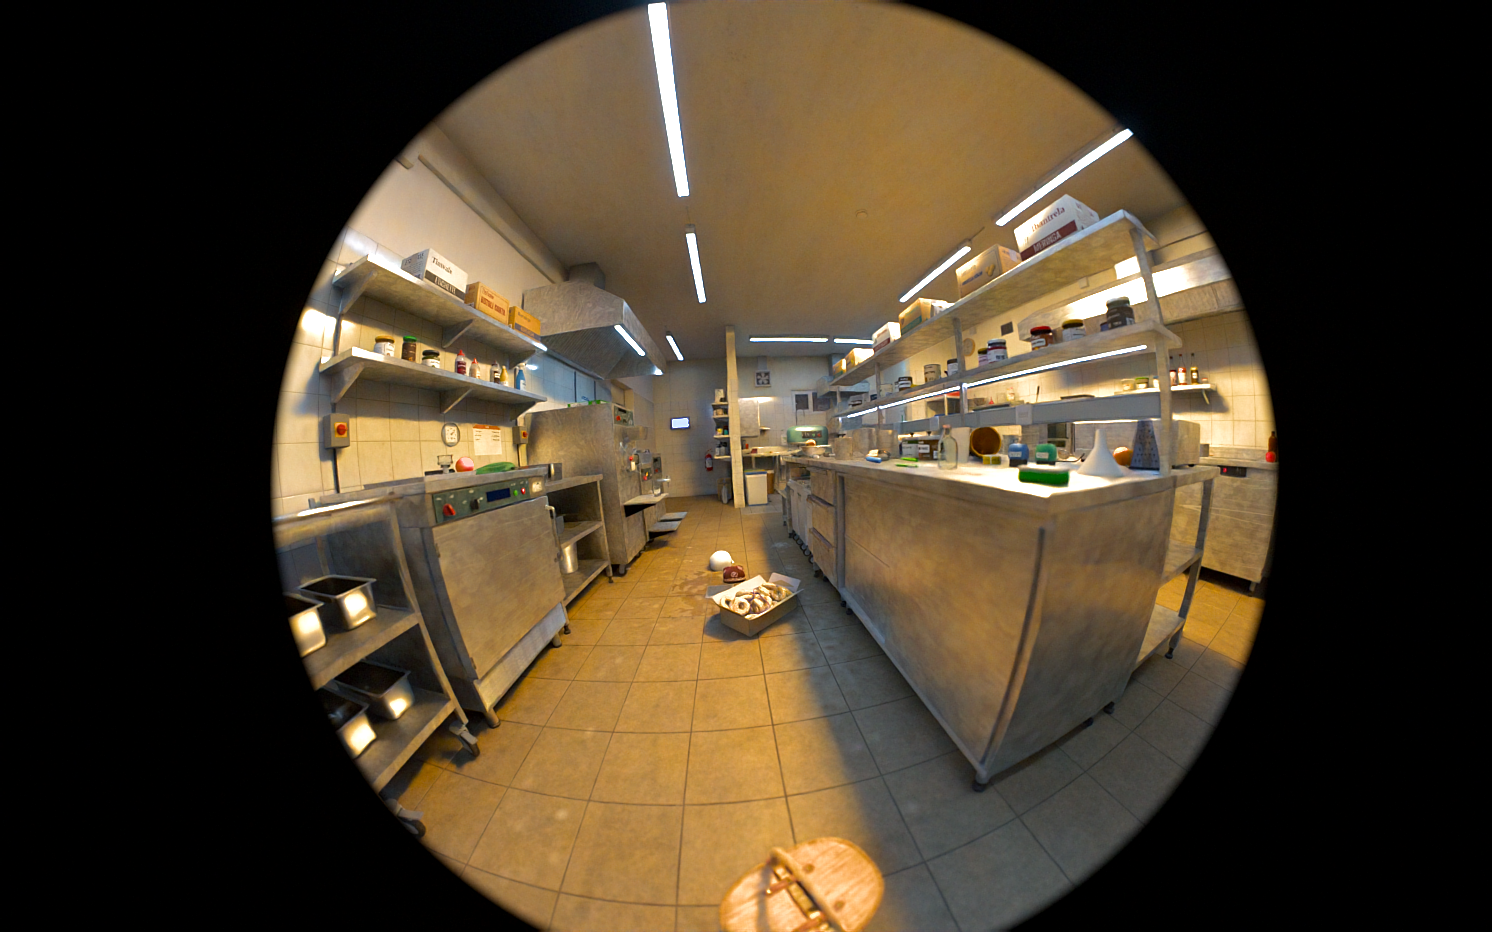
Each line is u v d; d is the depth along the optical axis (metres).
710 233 2.520
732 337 5.050
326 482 0.595
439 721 0.566
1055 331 2.632
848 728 0.944
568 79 0.734
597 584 2.283
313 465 0.531
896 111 1.159
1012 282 0.956
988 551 0.632
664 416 6.887
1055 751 0.629
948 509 0.779
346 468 0.698
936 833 0.507
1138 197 1.107
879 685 1.149
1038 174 1.372
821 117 1.269
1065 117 0.796
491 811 0.476
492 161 1.069
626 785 0.700
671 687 1.192
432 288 0.876
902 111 1.151
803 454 2.890
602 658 1.362
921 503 0.909
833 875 0.374
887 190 1.937
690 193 1.940
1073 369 2.665
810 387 7.266
